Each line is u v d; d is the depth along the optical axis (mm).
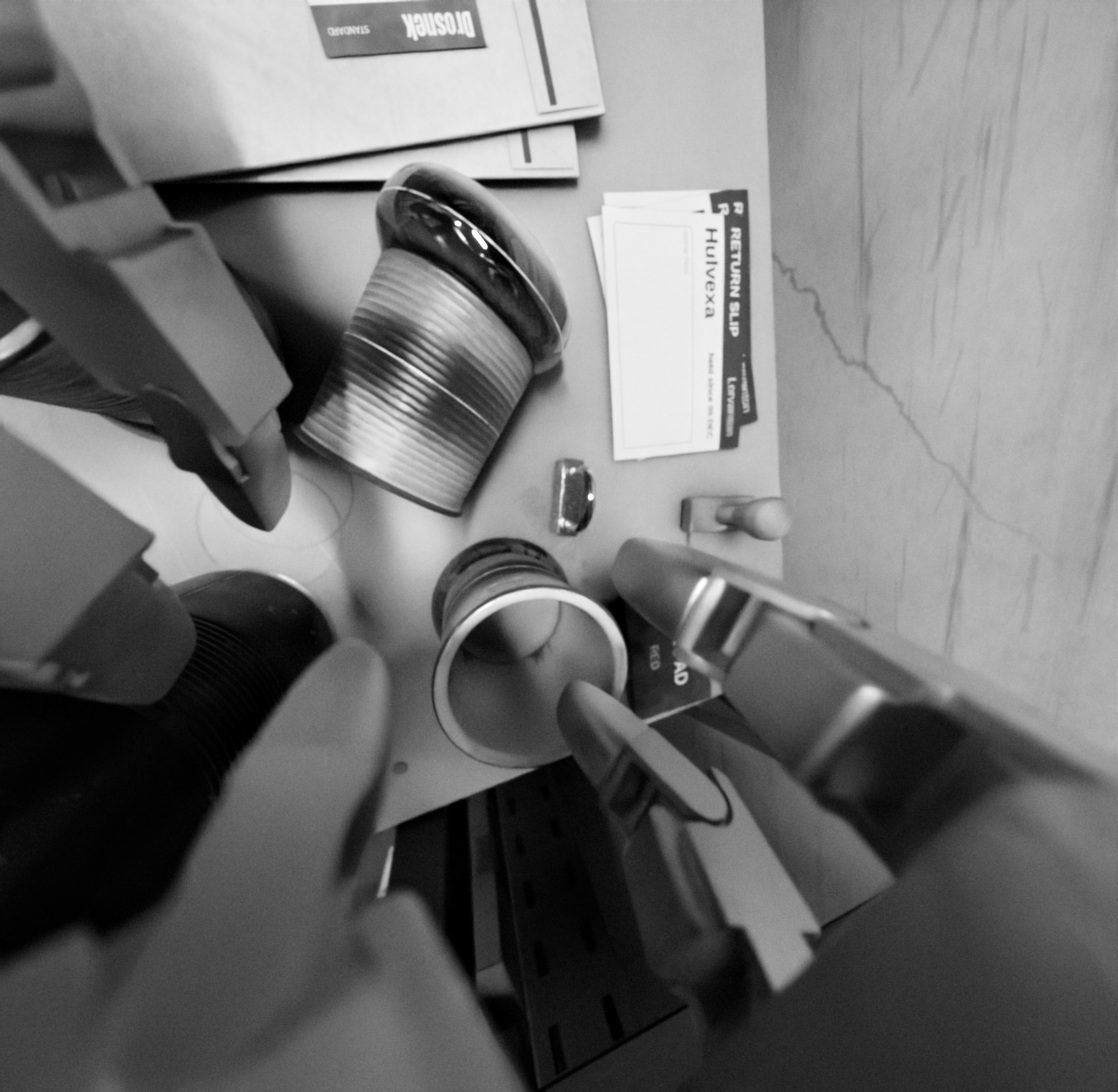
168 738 104
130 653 73
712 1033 64
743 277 240
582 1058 244
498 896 389
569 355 229
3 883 66
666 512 272
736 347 251
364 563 226
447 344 136
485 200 121
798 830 528
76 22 140
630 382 238
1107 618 209
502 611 250
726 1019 62
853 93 250
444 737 268
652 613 93
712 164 224
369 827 51
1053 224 190
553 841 387
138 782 93
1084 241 183
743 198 233
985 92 199
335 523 217
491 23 170
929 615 294
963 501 255
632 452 250
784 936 66
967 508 254
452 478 162
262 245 180
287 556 215
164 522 196
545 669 215
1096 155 174
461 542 239
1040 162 189
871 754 52
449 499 168
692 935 67
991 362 224
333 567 222
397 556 230
